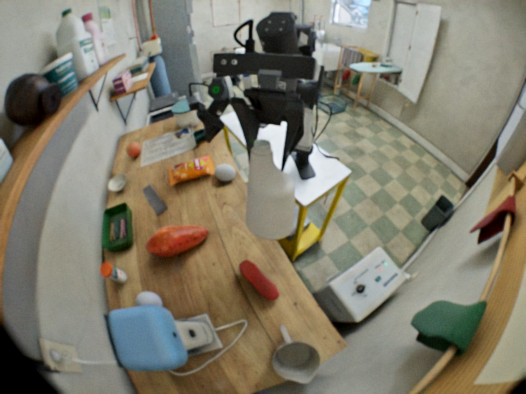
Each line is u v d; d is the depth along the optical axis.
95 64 0.432
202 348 0.258
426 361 0.127
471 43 1.221
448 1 1.205
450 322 0.123
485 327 0.080
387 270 0.723
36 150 0.124
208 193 0.641
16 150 0.109
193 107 0.528
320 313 0.361
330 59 2.780
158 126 0.960
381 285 0.669
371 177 1.898
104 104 0.739
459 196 1.633
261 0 3.483
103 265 0.308
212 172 0.688
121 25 1.018
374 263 0.759
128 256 0.417
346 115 2.850
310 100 0.558
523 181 0.262
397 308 0.516
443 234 0.968
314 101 0.567
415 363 0.142
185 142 0.852
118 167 0.702
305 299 0.392
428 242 1.176
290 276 0.442
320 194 0.744
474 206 0.740
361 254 1.281
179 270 0.423
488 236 0.283
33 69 0.179
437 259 0.662
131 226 0.487
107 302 0.287
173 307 0.337
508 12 0.606
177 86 2.368
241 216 0.581
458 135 1.778
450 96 1.738
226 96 0.571
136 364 0.088
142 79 1.006
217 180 0.689
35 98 0.142
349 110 2.980
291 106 0.242
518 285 0.080
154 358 0.107
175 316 0.318
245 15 3.568
